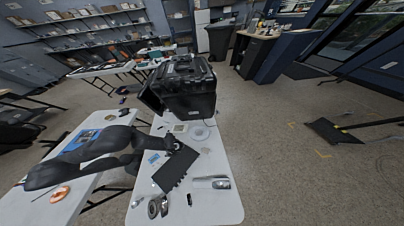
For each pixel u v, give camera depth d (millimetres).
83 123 900
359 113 1262
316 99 1516
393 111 1230
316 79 1886
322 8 1880
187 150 544
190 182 492
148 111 1747
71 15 2748
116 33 3369
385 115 1203
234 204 419
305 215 715
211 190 461
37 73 2781
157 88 356
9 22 2801
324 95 1558
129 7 2710
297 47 1261
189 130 717
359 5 1491
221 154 572
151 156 609
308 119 1280
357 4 1499
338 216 695
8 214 479
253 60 1659
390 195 739
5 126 836
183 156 523
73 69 3988
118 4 2750
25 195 530
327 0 1794
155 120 828
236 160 1025
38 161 1270
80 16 2787
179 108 525
